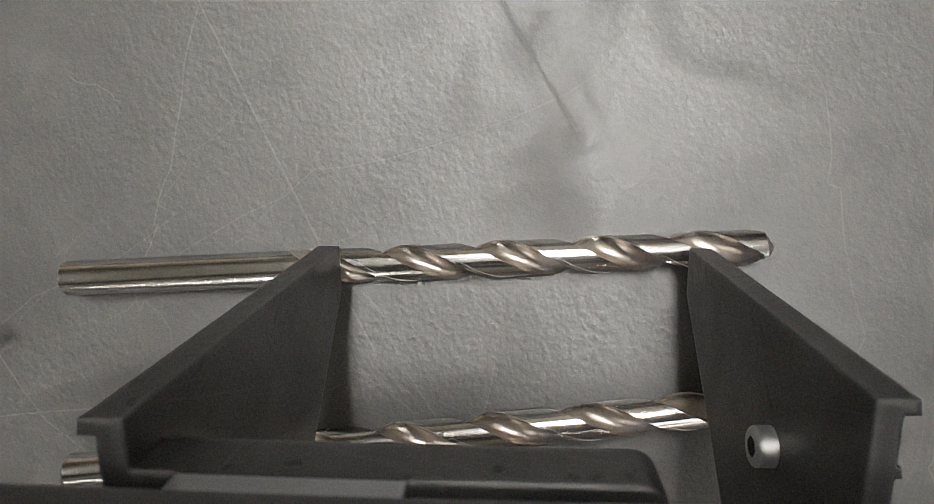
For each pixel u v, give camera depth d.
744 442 0.102
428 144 0.152
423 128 0.152
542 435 0.146
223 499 0.052
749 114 0.146
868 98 0.143
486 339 0.151
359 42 0.153
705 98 0.146
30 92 0.160
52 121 0.160
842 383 0.071
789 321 0.088
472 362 0.152
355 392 0.154
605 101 0.148
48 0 0.160
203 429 0.078
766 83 0.145
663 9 0.147
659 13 0.147
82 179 0.159
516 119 0.150
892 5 0.143
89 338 0.160
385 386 0.153
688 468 0.148
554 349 0.150
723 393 0.112
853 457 0.069
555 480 0.061
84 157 0.159
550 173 0.150
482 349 0.151
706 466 0.147
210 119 0.156
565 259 0.141
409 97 0.152
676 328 0.148
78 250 0.160
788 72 0.145
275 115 0.155
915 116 0.142
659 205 0.148
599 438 0.143
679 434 0.148
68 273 0.151
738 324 0.105
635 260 0.144
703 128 0.146
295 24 0.154
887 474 0.066
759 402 0.096
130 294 0.159
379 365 0.154
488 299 0.151
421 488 0.061
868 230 0.144
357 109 0.153
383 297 0.153
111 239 0.159
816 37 0.144
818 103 0.144
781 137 0.145
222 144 0.156
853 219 0.144
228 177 0.156
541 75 0.149
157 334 0.158
